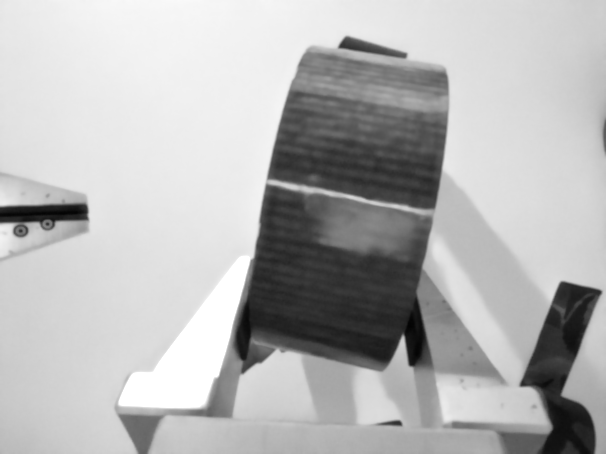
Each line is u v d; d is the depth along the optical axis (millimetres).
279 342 157
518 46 356
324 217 127
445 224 363
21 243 130
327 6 376
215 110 390
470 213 361
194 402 110
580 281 350
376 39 371
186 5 393
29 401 414
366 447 90
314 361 378
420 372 138
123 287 401
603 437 348
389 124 130
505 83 357
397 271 127
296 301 137
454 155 362
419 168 125
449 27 363
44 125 412
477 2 360
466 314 361
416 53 367
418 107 133
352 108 133
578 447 292
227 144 388
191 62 393
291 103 134
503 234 357
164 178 396
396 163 126
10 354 417
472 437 91
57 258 410
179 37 394
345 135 129
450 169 363
